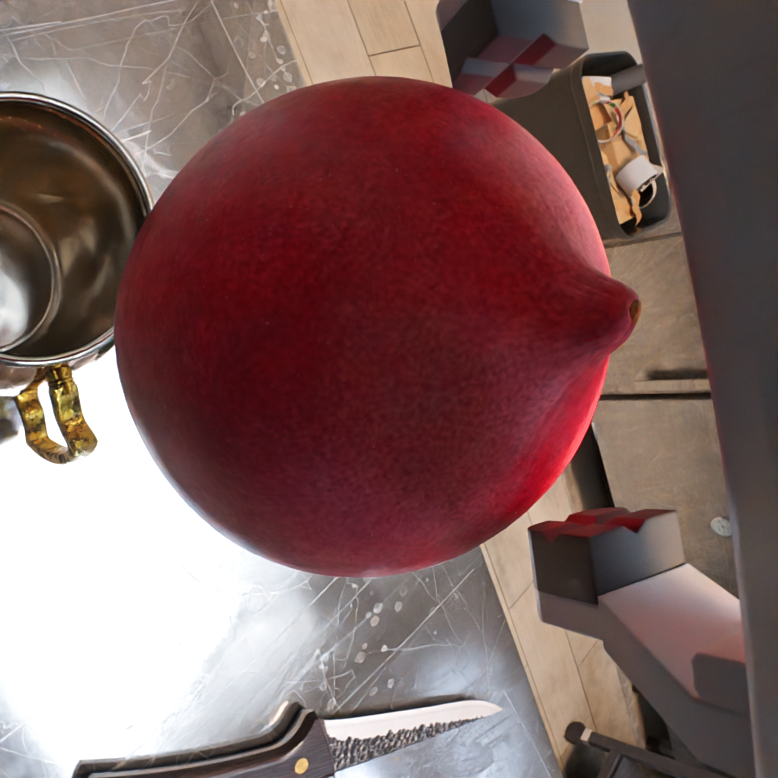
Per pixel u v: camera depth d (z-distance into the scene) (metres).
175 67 0.306
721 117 0.052
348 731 0.360
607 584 0.089
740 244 0.052
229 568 0.324
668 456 1.712
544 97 1.333
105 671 0.282
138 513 0.295
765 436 0.052
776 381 0.051
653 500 1.812
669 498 1.770
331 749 0.352
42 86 0.265
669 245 1.472
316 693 0.357
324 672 0.361
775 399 0.051
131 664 0.290
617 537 0.091
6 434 0.258
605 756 2.251
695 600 0.088
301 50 1.419
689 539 1.784
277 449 0.083
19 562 0.260
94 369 0.282
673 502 1.767
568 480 2.069
